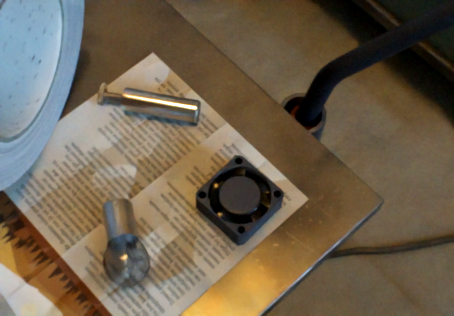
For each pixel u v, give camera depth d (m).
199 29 1.481
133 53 0.419
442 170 1.351
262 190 0.367
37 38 0.372
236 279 0.360
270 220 0.373
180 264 0.361
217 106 0.404
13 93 0.371
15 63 0.376
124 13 0.431
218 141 0.393
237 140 0.394
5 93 0.371
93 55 0.417
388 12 1.308
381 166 1.351
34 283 0.355
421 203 1.319
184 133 0.395
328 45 1.472
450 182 1.340
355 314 1.223
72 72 0.397
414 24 0.404
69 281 0.356
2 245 0.363
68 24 0.374
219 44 1.465
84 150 0.388
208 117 0.400
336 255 1.259
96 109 0.400
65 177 0.381
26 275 0.357
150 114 0.393
